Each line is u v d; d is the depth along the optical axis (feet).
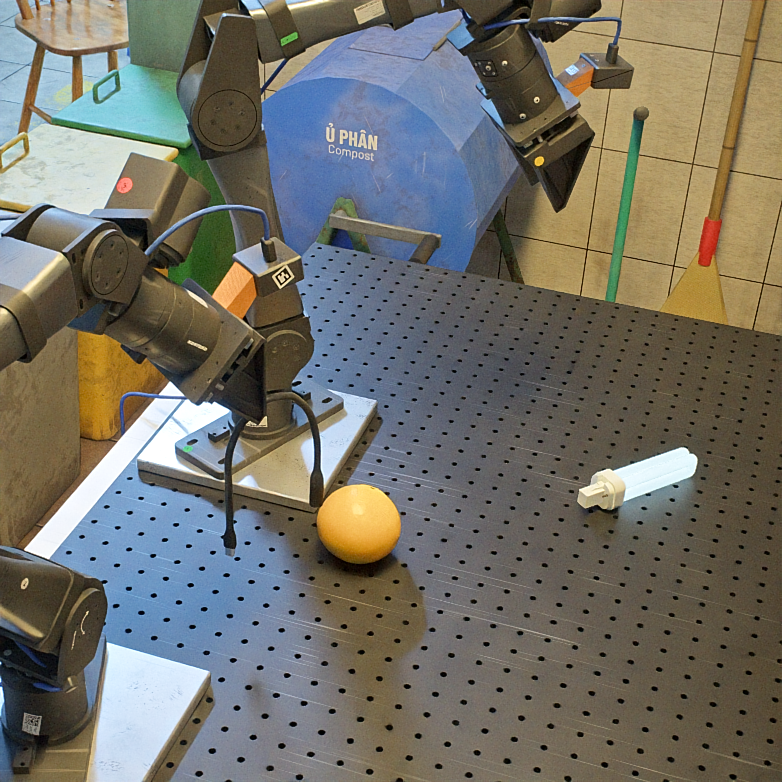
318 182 7.964
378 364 5.294
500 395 5.155
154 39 10.388
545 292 5.833
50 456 8.528
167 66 10.474
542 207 10.234
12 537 8.316
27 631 3.251
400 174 7.765
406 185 7.789
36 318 2.911
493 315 5.650
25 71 14.918
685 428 5.033
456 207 7.760
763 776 3.678
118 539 4.357
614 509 4.611
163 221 3.316
